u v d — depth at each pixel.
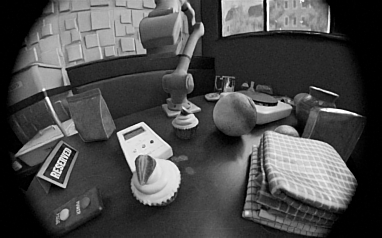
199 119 0.328
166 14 0.140
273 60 0.635
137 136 0.212
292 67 0.530
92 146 0.208
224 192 0.123
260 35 0.616
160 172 0.099
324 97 0.147
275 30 0.523
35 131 0.375
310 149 0.092
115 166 0.162
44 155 0.280
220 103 0.209
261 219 0.069
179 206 0.109
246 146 0.204
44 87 0.236
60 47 0.361
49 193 0.072
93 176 0.134
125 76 0.635
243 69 0.905
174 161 0.180
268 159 0.104
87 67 0.456
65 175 0.111
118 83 0.615
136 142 0.193
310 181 0.056
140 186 0.087
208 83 1.183
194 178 0.148
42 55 0.274
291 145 0.112
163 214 0.098
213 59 1.125
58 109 0.509
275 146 0.119
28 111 0.303
